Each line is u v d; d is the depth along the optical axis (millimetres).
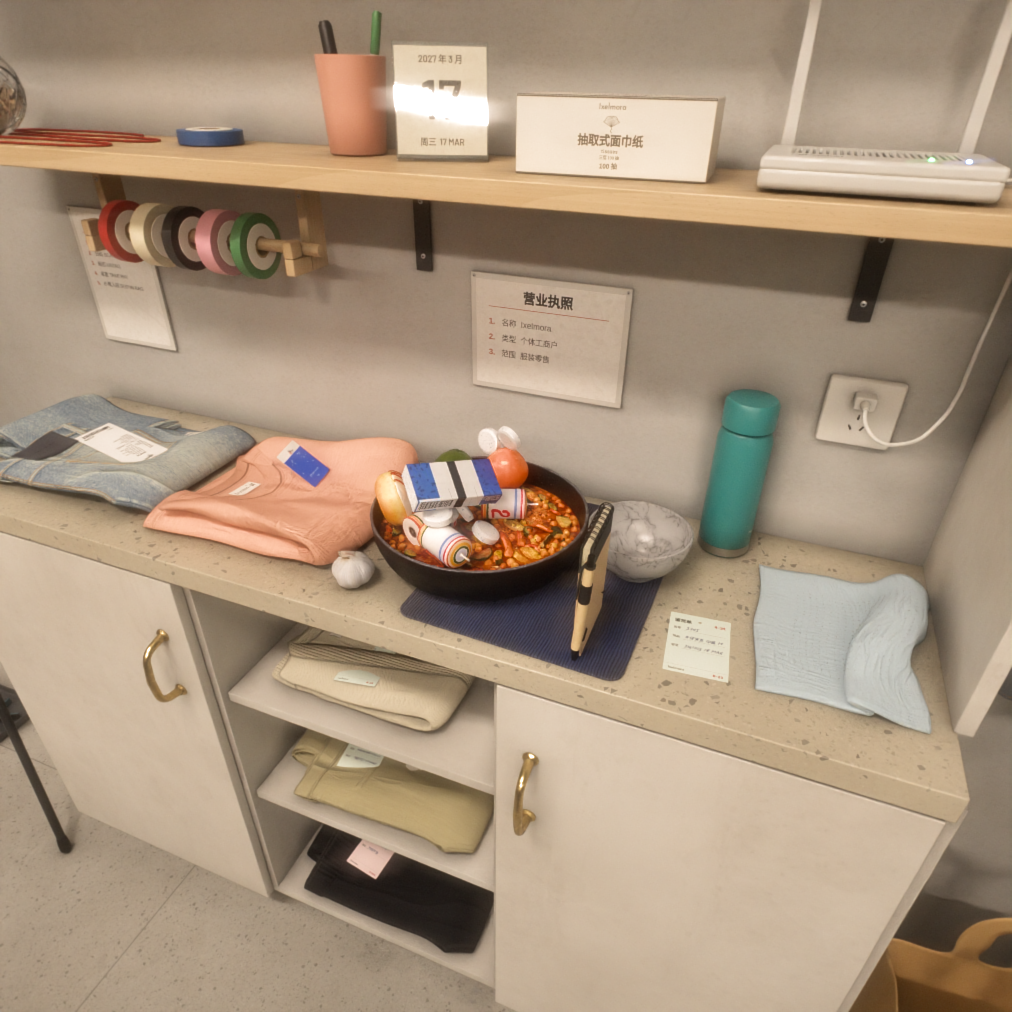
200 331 1187
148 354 1260
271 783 1209
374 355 1080
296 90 916
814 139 736
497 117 841
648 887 867
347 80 770
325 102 793
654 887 862
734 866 787
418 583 813
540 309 936
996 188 550
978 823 1098
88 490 994
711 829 770
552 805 856
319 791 1164
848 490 910
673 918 880
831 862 727
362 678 1052
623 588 867
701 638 796
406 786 1164
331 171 720
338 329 1080
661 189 621
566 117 664
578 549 857
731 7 707
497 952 1100
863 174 578
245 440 1151
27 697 1283
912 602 790
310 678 1060
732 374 891
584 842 869
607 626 806
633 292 885
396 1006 1266
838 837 705
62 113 1070
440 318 1005
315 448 1087
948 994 1038
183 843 1356
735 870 789
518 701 783
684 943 898
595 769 792
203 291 1141
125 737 1213
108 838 1532
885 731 687
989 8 639
